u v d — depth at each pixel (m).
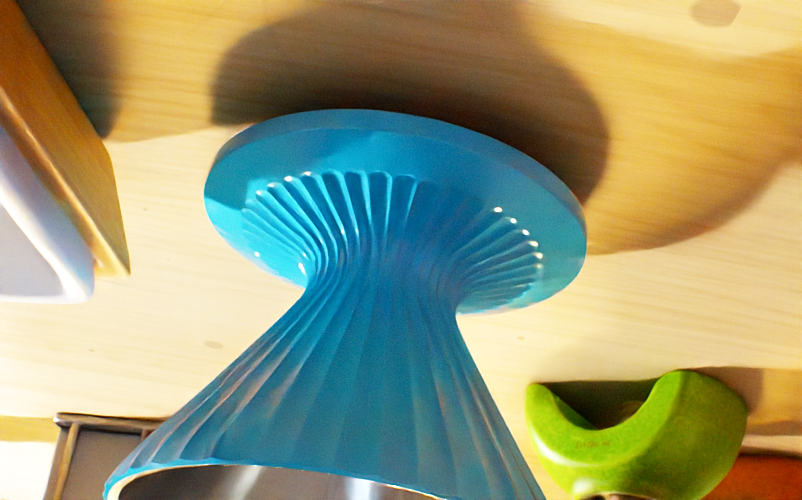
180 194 0.419
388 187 0.348
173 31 0.343
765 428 0.513
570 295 0.440
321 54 0.342
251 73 0.355
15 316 0.527
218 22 0.337
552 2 0.311
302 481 0.390
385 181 0.347
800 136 0.343
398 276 0.357
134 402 0.594
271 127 0.349
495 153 0.342
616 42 0.320
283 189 0.359
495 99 0.348
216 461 0.300
